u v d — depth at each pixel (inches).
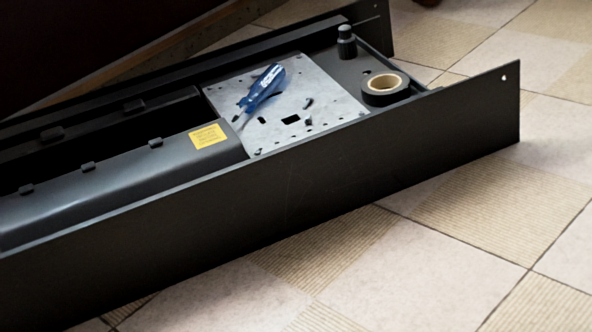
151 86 38.22
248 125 34.24
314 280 29.44
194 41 49.82
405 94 34.31
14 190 39.09
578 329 25.11
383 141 31.45
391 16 49.43
